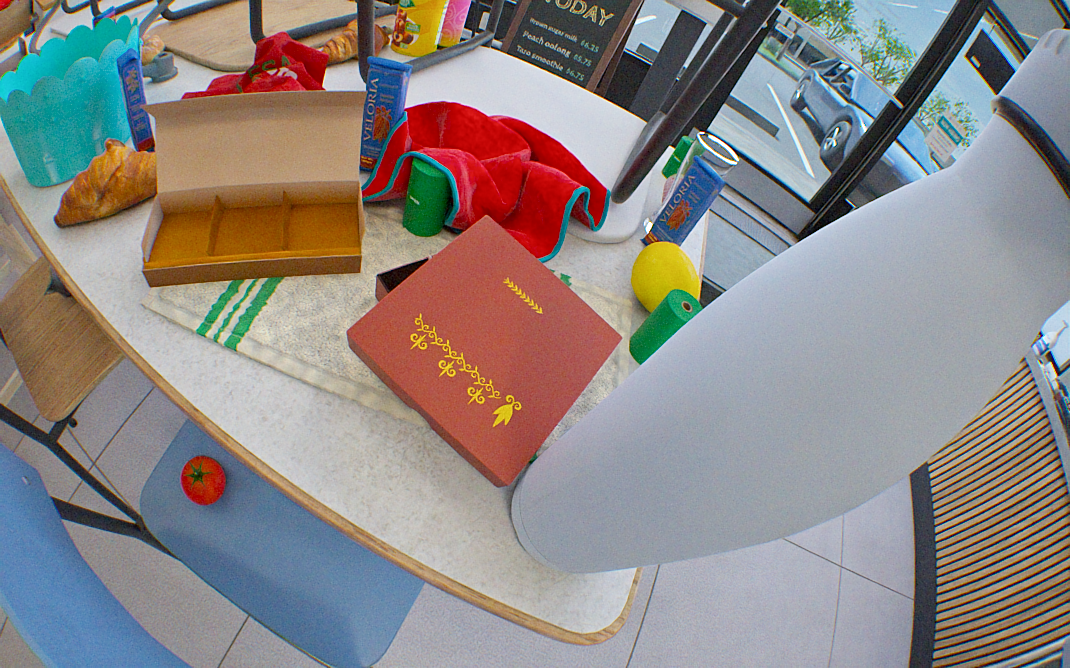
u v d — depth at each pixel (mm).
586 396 313
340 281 300
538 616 219
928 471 1493
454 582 218
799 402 79
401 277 305
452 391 241
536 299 279
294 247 283
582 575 241
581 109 593
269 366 250
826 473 79
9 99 140
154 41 383
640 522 133
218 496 398
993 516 984
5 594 72
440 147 385
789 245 2383
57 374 384
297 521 443
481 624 817
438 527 233
